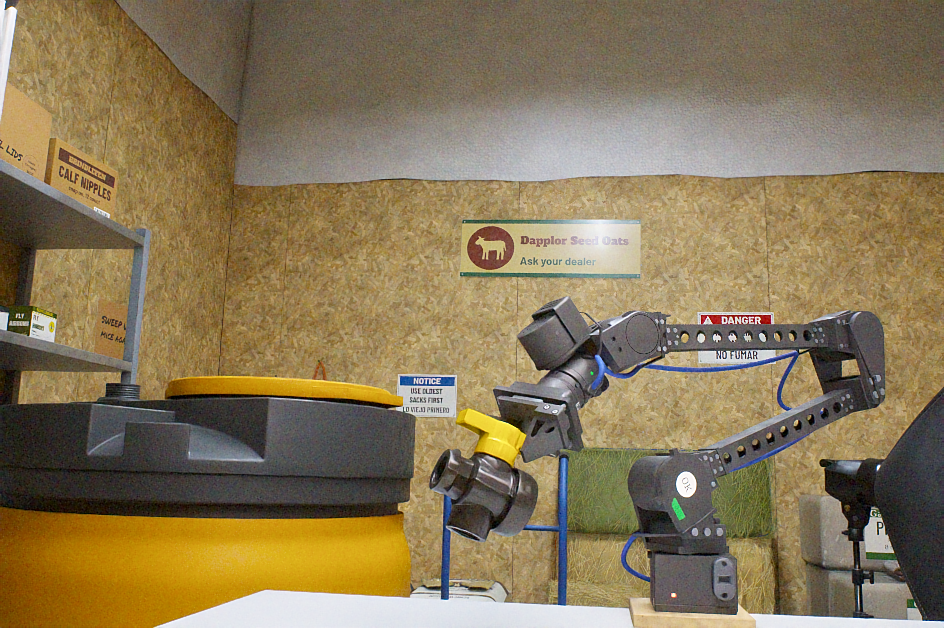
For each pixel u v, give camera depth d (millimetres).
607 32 4438
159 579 1513
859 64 4185
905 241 4046
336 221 4447
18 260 2813
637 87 4321
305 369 4319
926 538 1808
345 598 1147
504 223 4320
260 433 1620
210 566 1540
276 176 4528
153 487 1547
